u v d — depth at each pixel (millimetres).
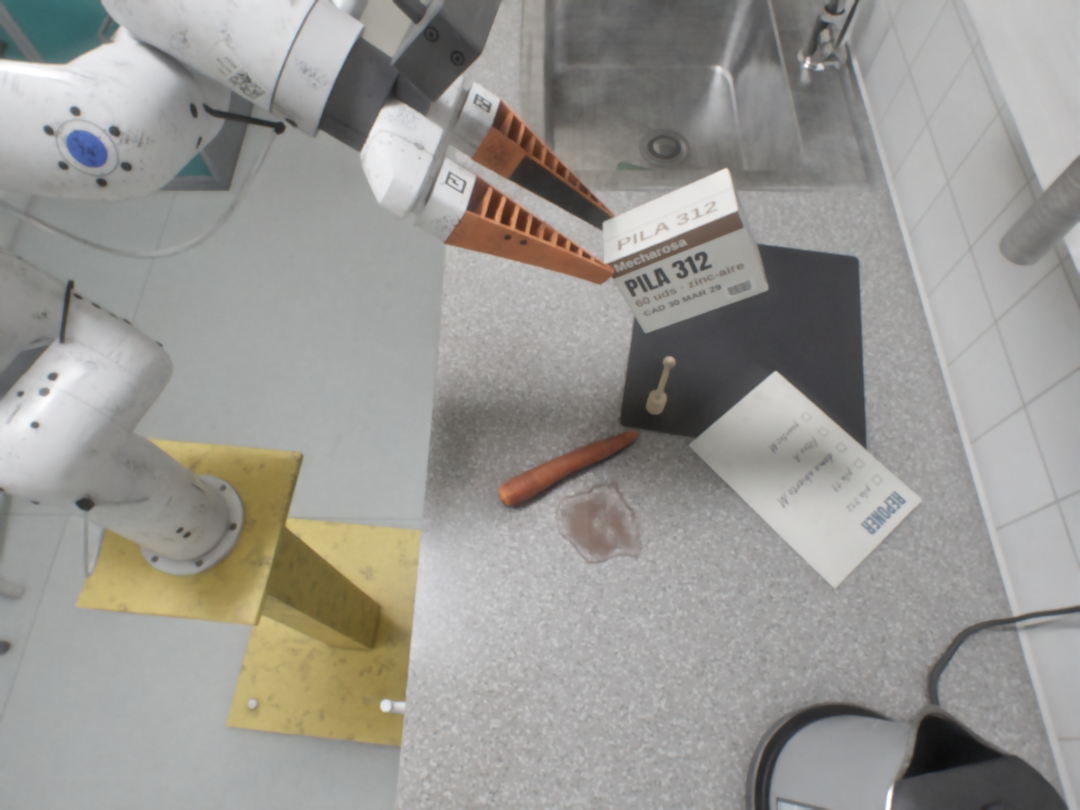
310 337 1915
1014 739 631
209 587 796
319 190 2162
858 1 895
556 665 665
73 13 1628
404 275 2008
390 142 403
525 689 656
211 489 800
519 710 648
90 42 1696
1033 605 657
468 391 802
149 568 806
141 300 1980
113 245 2073
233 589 794
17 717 1487
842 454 754
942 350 811
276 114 418
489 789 619
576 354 823
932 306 833
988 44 272
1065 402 619
